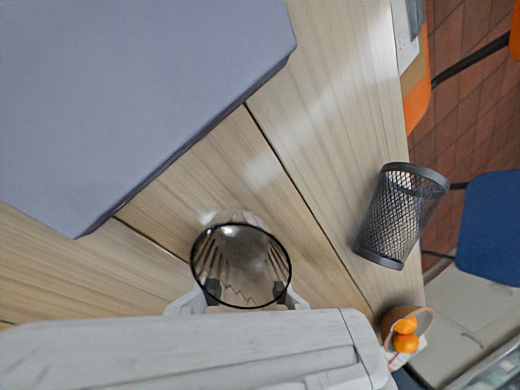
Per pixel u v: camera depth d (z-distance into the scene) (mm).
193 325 91
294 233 204
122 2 82
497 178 394
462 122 914
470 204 476
